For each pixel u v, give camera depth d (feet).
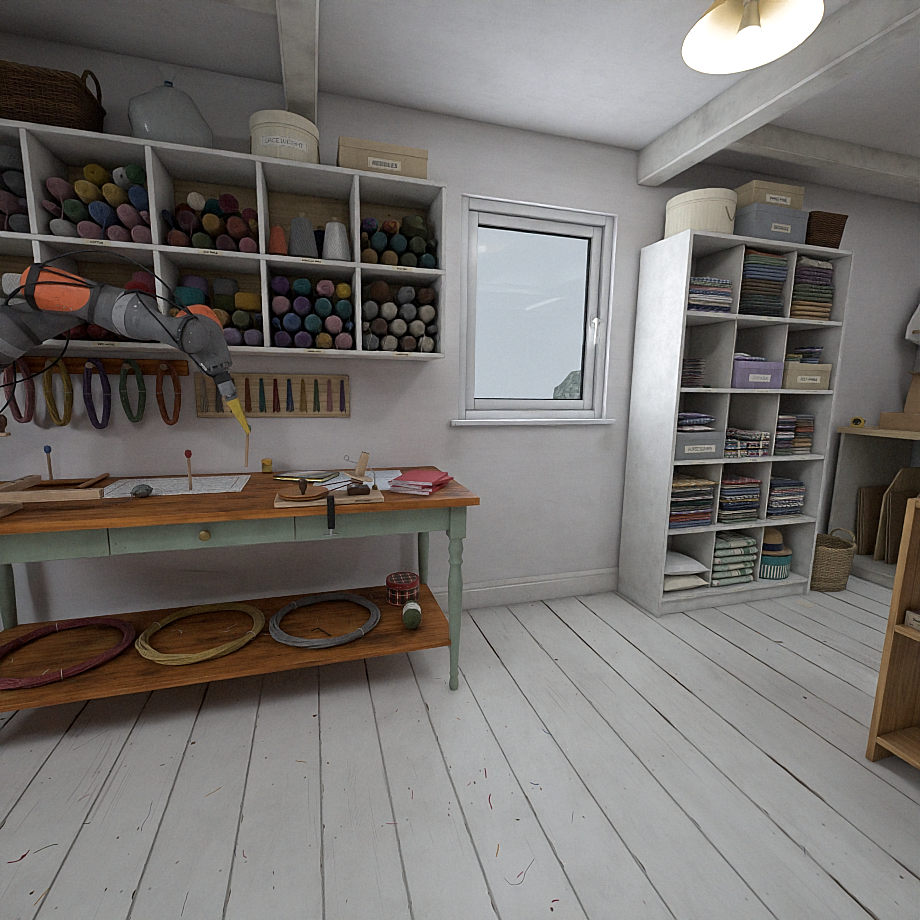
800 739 5.080
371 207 6.557
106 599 6.364
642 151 7.522
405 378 7.077
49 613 6.195
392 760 4.710
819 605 8.259
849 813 4.199
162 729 5.079
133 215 5.183
